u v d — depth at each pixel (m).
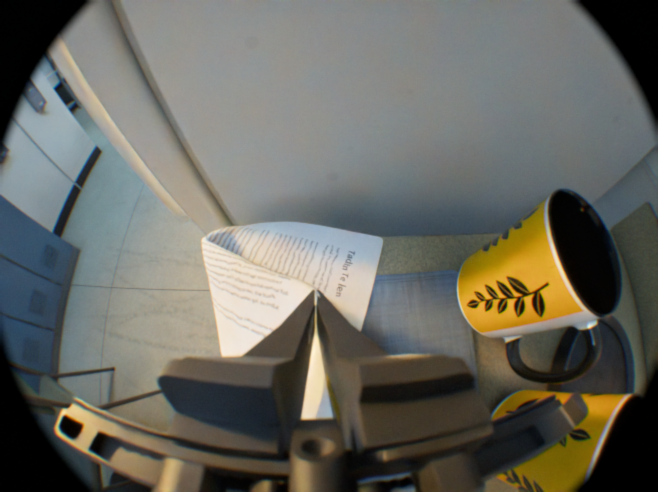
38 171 0.950
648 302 0.160
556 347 0.178
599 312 0.085
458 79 0.134
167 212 1.315
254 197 0.253
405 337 0.189
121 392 0.840
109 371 0.880
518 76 0.121
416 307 0.200
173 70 0.114
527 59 0.107
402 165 0.219
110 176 1.492
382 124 0.175
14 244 0.615
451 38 0.107
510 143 0.184
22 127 0.689
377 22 0.102
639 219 0.182
